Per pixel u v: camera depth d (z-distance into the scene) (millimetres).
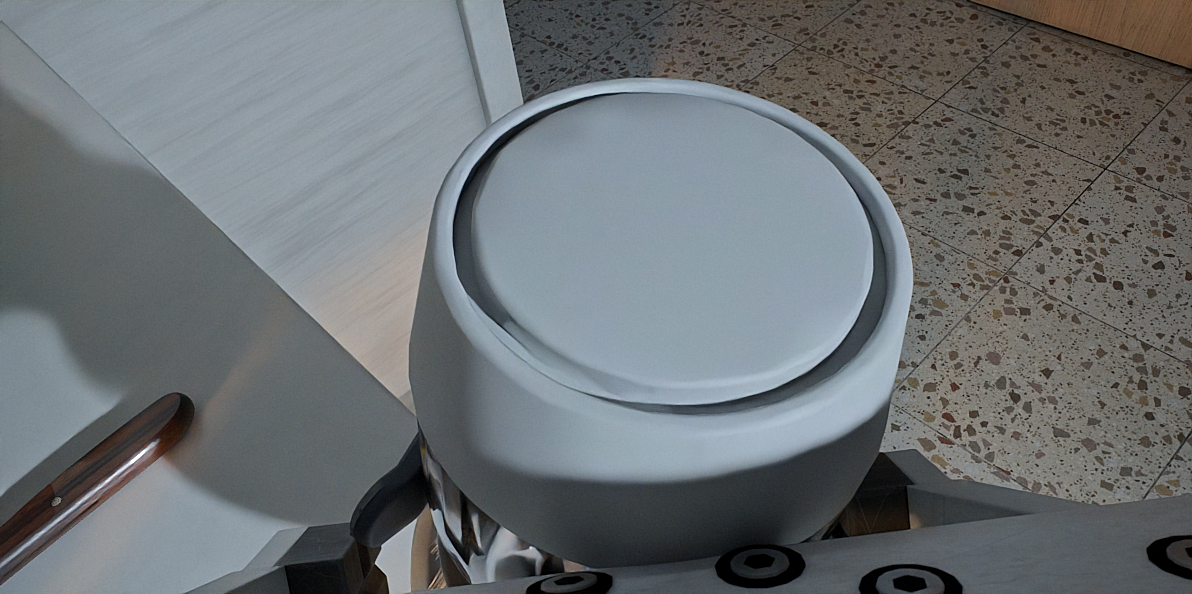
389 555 301
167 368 370
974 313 1255
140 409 357
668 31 1825
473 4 899
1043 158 1448
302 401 350
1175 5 1498
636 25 1854
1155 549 75
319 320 985
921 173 1458
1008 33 1685
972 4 1763
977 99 1566
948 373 1193
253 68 784
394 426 337
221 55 758
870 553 82
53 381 372
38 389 370
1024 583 73
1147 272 1268
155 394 361
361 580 130
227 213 837
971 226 1366
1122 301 1239
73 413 359
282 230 891
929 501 116
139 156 474
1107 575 73
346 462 328
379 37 858
